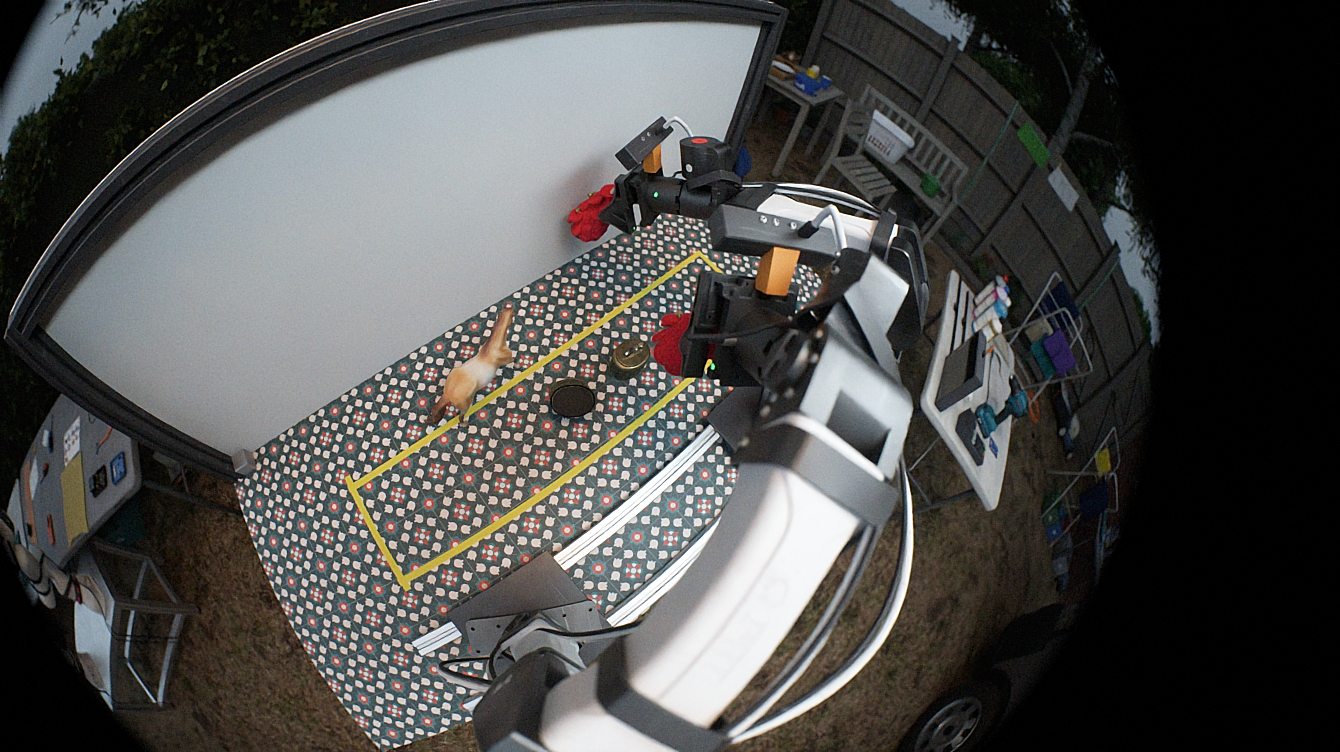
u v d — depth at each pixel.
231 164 0.272
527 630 0.282
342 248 0.456
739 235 0.264
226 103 0.204
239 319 0.397
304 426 0.620
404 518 0.553
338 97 0.312
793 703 0.078
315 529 0.517
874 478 0.117
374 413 0.651
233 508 1.001
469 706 0.358
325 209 0.398
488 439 0.643
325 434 0.617
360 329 0.584
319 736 0.586
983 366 0.602
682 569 0.503
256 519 0.501
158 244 0.247
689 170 0.481
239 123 0.227
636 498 0.570
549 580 0.488
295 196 0.356
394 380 0.691
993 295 0.828
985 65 22.357
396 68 0.331
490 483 0.601
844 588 0.101
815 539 0.114
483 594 0.468
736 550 0.123
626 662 0.114
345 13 0.956
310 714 0.649
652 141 0.500
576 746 0.080
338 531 0.523
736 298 0.299
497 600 0.465
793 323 0.238
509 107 0.468
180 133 0.185
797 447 0.132
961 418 0.691
